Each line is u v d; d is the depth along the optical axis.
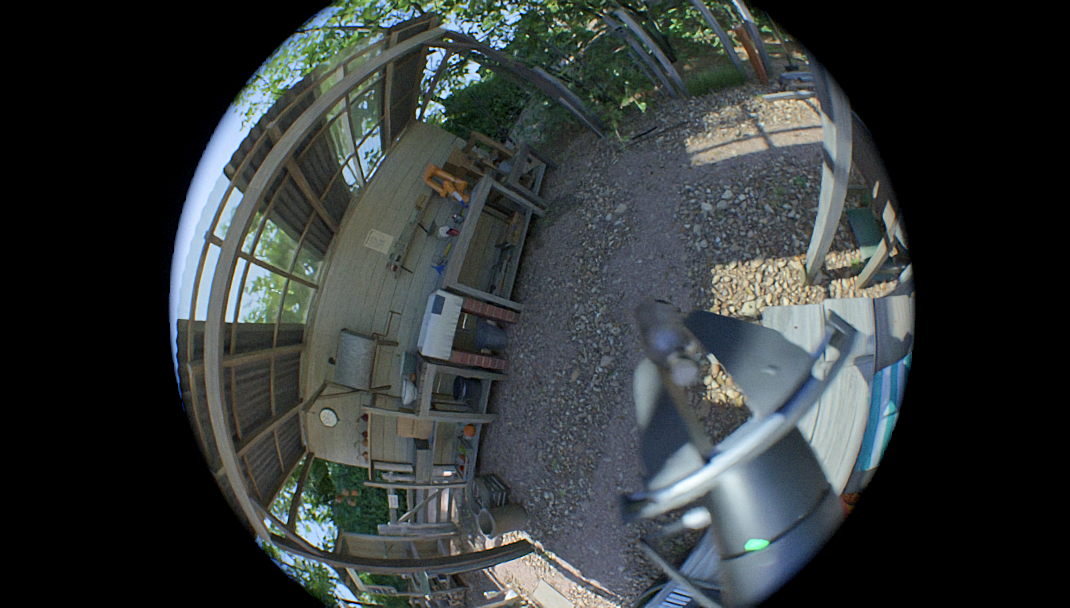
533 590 0.843
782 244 0.636
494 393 2.272
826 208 0.190
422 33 0.631
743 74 0.541
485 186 2.009
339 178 1.257
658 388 0.117
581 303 1.674
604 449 1.129
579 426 1.323
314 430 1.229
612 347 1.353
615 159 1.793
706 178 1.028
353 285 1.703
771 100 0.467
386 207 1.893
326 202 1.237
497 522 1.156
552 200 2.494
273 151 0.303
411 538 1.578
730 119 0.844
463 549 1.844
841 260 0.330
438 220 2.289
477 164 2.315
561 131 2.766
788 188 0.569
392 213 1.942
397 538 1.447
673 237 1.180
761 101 0.563
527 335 2.097
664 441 0.092
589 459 1.180
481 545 1.617
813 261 0.368
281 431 0.798
